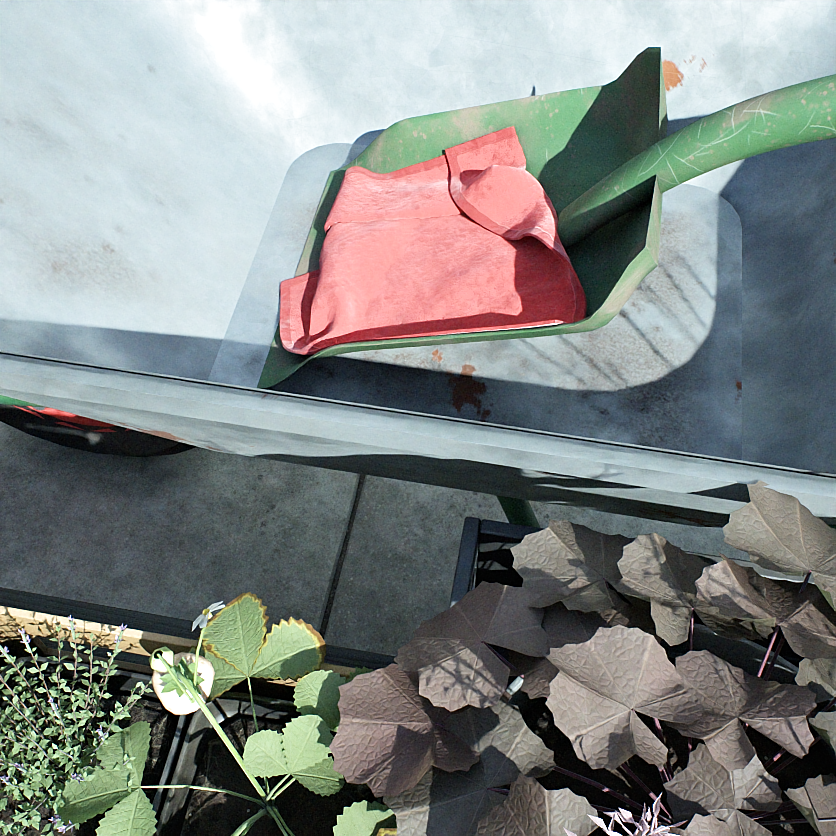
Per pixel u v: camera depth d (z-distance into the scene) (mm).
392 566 1041
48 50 761
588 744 302
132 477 1105
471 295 728
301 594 1023
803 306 759
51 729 409
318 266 815
